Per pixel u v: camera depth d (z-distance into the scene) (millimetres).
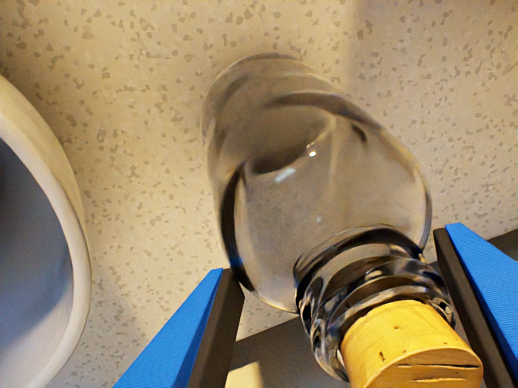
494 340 51
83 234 92
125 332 172
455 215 169
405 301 54
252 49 128
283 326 210
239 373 198
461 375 50
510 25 136
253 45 127
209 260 162
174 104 132
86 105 128
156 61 125
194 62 127
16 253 132
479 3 131
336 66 134
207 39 125
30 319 125
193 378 61
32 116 94
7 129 78
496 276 57
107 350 175
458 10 131
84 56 122
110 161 138
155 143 137
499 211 171
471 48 138
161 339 67
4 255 133
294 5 124
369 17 128
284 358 195
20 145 80
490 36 137
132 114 132
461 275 62
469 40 136
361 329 53
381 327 51
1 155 122
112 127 133
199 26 123
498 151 158
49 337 112
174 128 136
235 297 80
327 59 133
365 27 130
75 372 179
